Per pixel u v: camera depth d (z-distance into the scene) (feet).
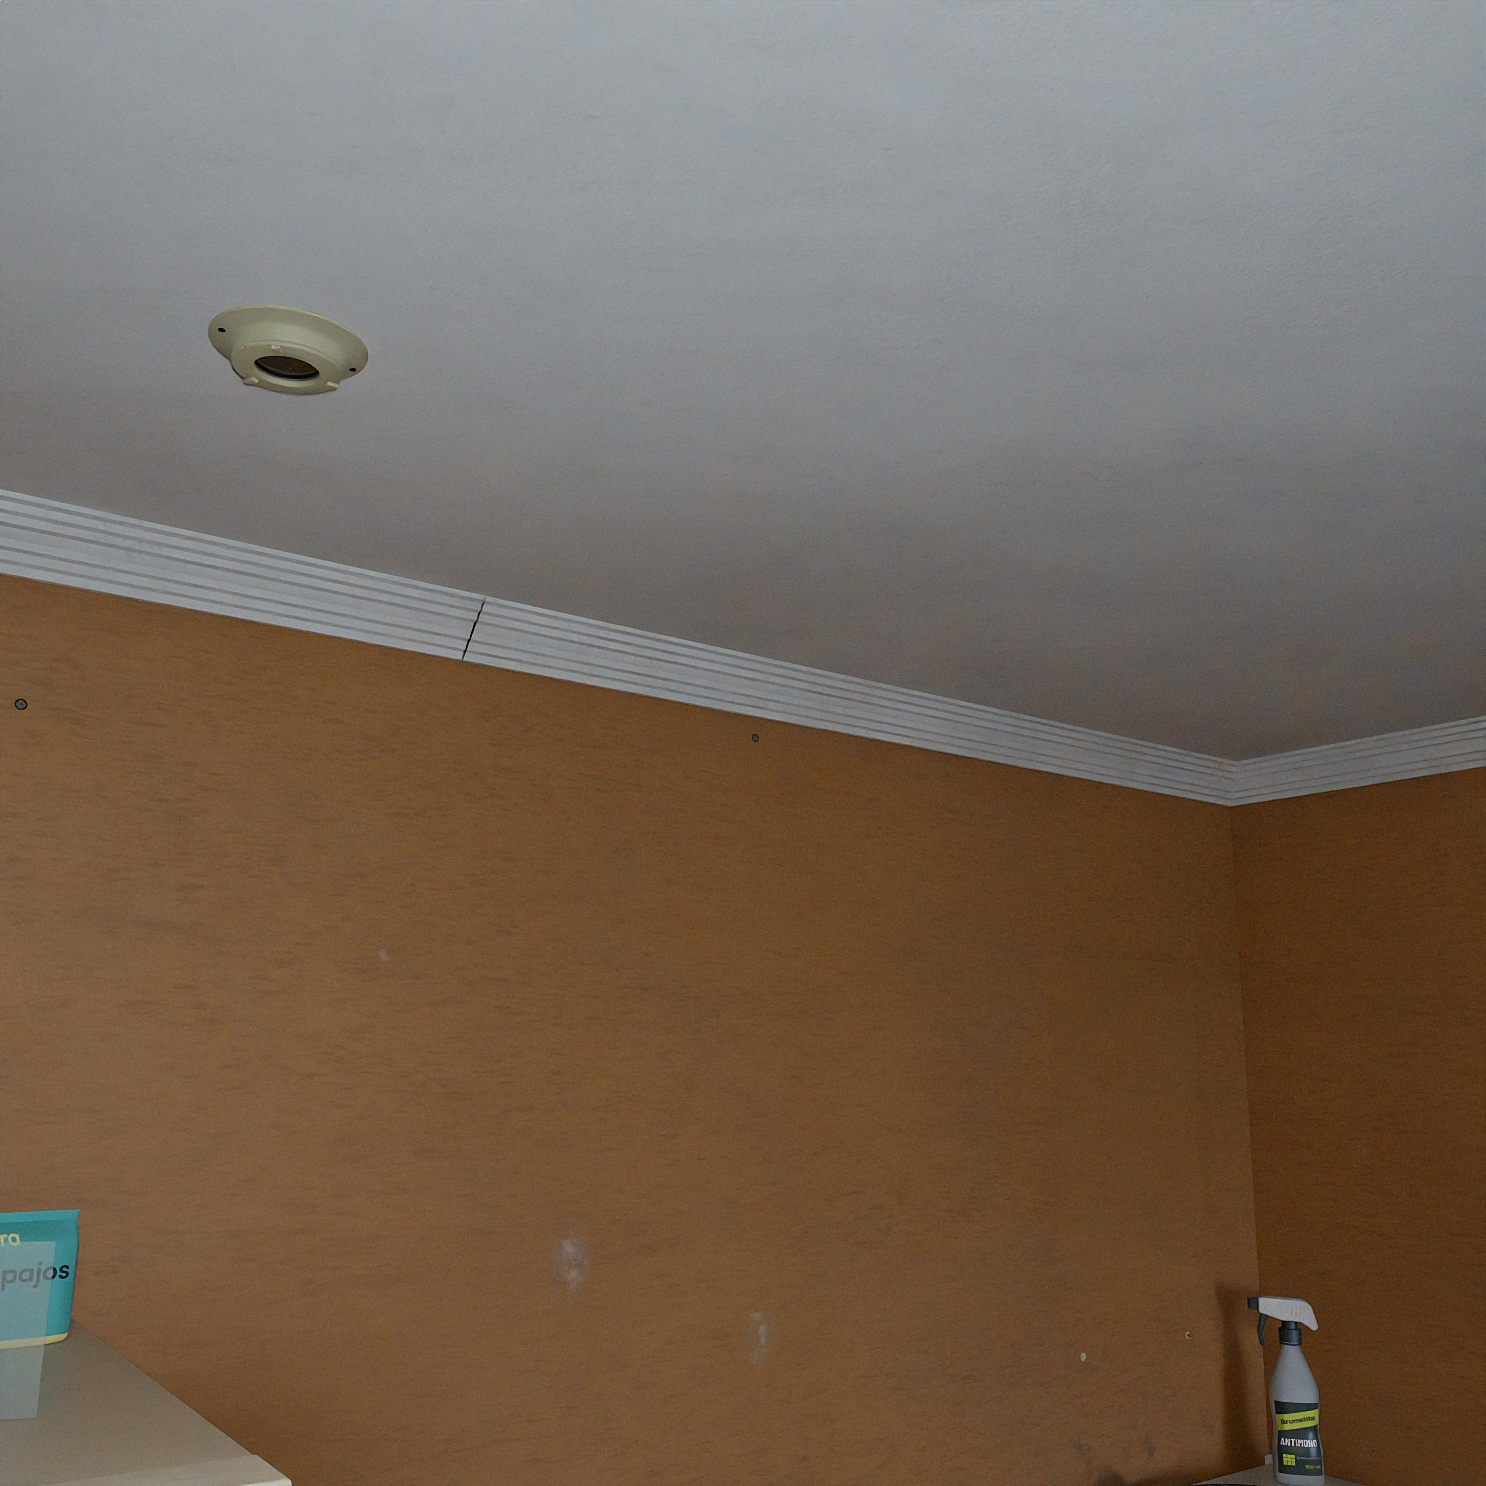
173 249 2.924
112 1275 4.184
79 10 2.250
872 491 4.128
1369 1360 6.857
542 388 3.517
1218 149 2.560
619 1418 5.084
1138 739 7.236
